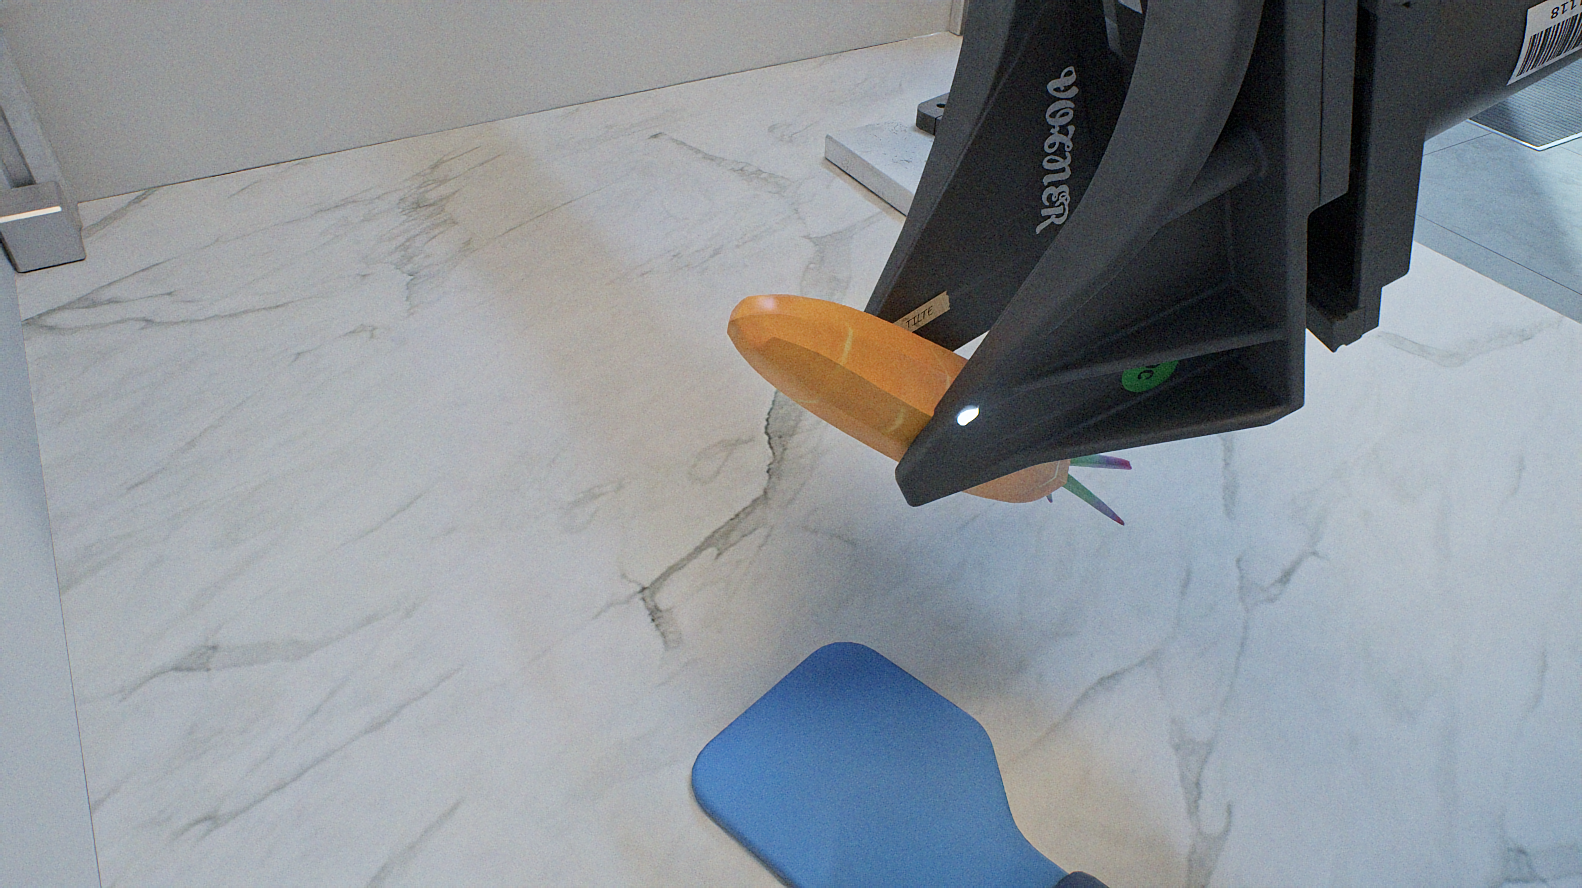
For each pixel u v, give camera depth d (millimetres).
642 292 483
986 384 204
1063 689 324
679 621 338
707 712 313
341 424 405
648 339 455
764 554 362
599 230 524
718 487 386
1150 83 165
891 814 282
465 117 604
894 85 676
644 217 535
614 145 596
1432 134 194
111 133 515
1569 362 468
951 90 220
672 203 547
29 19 473
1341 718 320
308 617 334
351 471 386
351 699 312
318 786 290
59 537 356
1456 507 393
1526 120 2539
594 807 288
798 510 379
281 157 563
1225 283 204
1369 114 168
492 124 611
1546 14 178
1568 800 301
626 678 321
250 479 380
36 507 350
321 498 374
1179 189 166
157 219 516
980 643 336
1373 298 201
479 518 370
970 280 239
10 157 479
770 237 525
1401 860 285
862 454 403
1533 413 439
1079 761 305
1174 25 156
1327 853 286
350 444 397
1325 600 356
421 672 320
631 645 330
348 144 578
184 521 363
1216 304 203
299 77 546
